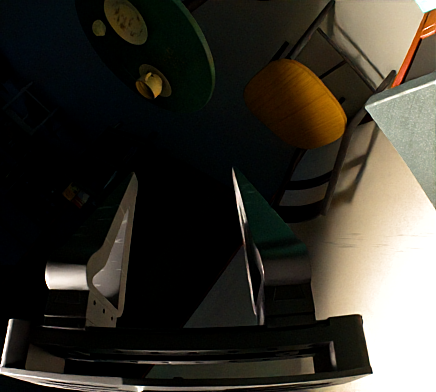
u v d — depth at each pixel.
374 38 1.203
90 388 0.122
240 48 1.745
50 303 0.124
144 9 0.811
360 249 0.952
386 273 0.805
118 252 0.168
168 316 2.957
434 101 0.353
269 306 0.121
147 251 3.229
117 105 3.495
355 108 1.591
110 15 0.896
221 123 2.531
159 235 3.297
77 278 0.125
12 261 6.363
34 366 0.115
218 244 3.240
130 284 3.085
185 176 3.601
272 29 1.502
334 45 1.146
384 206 0.997
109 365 2.753
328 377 0.100
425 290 0.669
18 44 3.821
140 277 3.110
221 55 1.886
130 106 3.308
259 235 0.141
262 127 2.248
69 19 2.536
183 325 1.454
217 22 1.674
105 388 0.113
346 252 0.994
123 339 0.116
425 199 0.865
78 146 6.564
